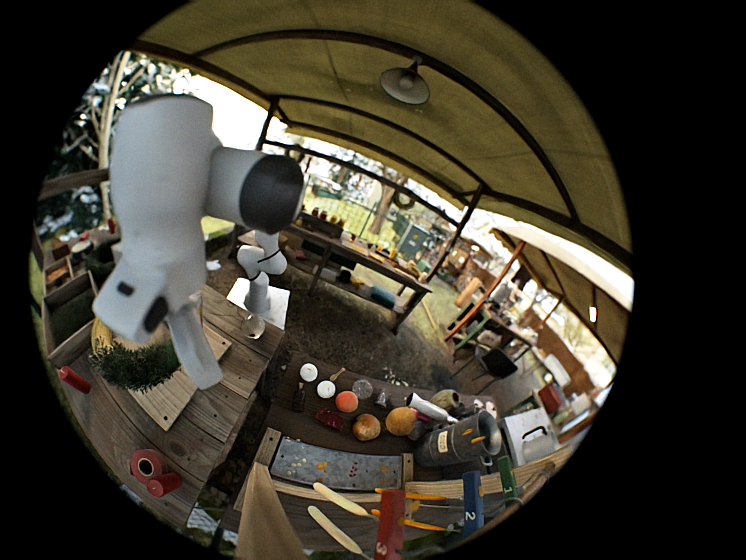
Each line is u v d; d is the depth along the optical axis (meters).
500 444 0.135
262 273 0.783
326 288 2.261
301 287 2.065
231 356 0.373
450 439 0.243
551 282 1.381
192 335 0.114
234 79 0.637
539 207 0.534
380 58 0.343
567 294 1.012
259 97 1.015
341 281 1.978
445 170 1.413
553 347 2.343
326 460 0.268
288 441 0.291
